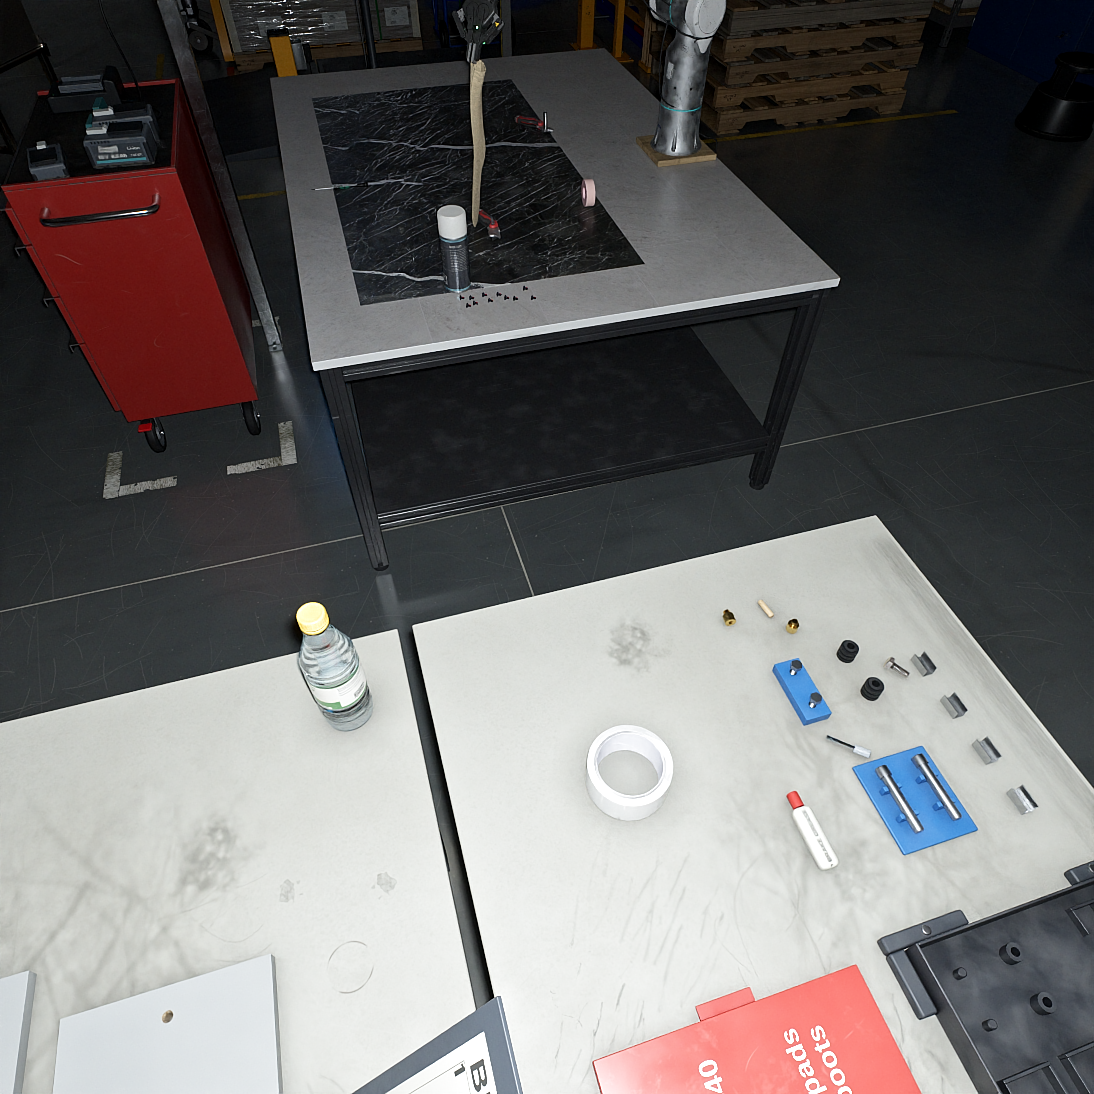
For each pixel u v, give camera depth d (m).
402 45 5.038
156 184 1.932
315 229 2.017
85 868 0.839
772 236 2.011
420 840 0.861
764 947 0.792
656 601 1.085
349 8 4.811
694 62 2.122
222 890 0.825
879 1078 0.707
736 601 1.086
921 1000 0.747
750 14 3.900
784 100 4.312
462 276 1.785
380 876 0.835
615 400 2.366
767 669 1.012
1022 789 0.896
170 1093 0.694
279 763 0.920
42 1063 0.722
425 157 2.313
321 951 0.786
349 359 1.652
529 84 2.731
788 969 0.779
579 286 1.841
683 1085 0.702
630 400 2.367
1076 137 4.259
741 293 1.826
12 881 0.829
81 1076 0.702
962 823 0.874
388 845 0.857
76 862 0.843
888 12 4.098
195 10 4.956
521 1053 0.730
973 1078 0.713
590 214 2.080
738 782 0.909
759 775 0.915
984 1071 0.694
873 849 0.859
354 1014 0.750
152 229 2.007
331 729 0.950
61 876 0.833
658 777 0.911
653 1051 0.719
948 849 0.859
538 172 2.250
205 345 2.289
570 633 1.048
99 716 0.960
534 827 0.872
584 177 2.236
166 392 2.366
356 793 0.897
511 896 0.823
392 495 2.088
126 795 0.893
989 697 0.987
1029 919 0.809
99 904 0.814
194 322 2.227
